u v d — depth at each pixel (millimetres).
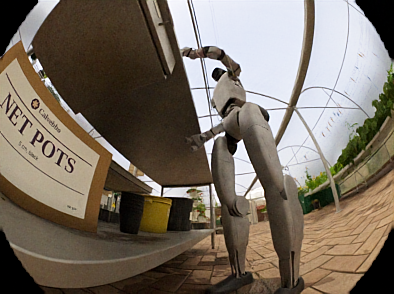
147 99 586
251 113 407
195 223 2690
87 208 179
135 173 1929
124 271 80
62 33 139
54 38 133
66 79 285
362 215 243
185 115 683
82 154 199
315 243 411
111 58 279
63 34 144
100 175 238
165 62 328
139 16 196
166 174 1340
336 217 676
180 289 277
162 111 654
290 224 215
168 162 1115
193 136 745
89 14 138
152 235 395
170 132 793
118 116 661
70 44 188
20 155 60
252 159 355
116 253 99
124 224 333
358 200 619
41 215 74
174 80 513
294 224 215
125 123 711
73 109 407
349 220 362
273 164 307
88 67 280
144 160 1087
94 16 152
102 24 183
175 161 1100
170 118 698
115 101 574
